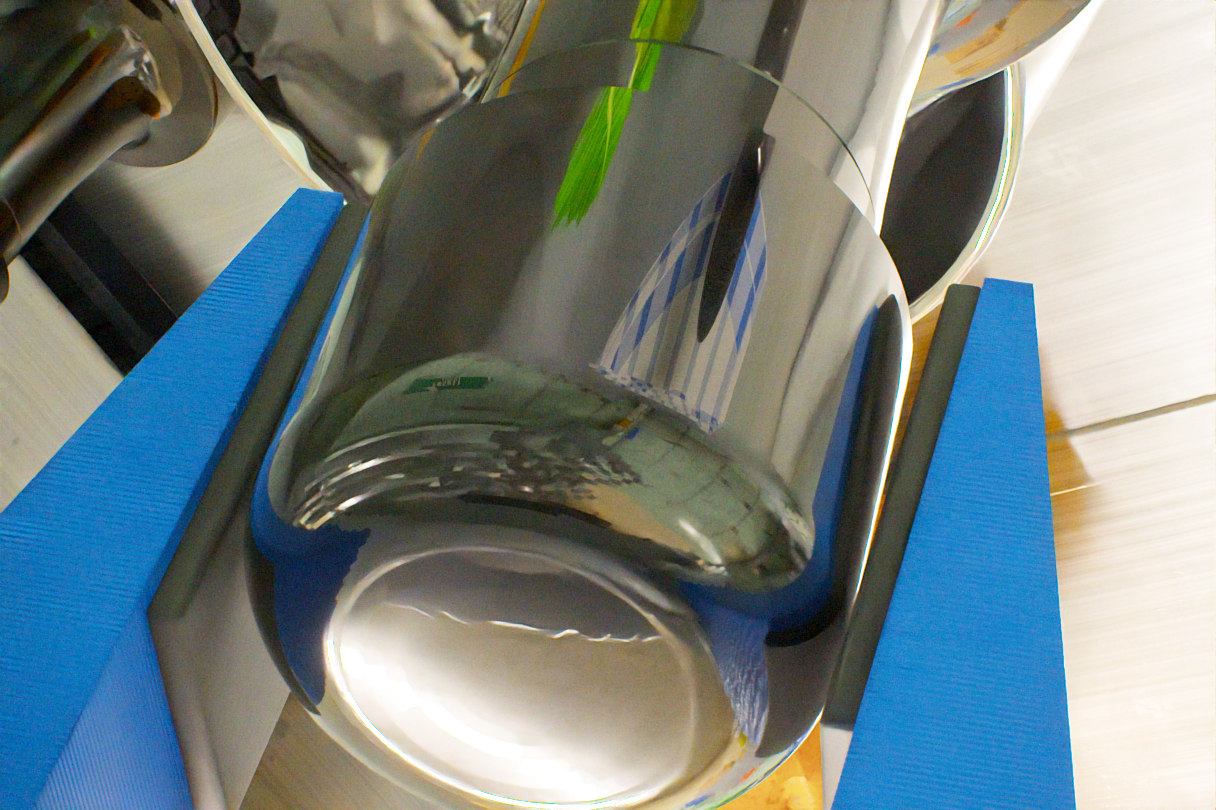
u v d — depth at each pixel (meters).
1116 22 0.521
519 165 0.174
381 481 0.162
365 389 0.164
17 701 0.166
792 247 0.173
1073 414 0.584
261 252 0.189
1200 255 0.546
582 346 0.163
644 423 0.161
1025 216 0.557
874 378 0.176
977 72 0.235
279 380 0.182
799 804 0.578
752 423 0.164
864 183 0.189
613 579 0.162
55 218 0.704
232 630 0.178
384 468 0.162
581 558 0.161
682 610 0.162
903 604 0.167
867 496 0.173
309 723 0.685
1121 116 0.534
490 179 0.173
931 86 0.237
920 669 0.164
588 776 0.171
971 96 0.415
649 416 0.161
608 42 0.187
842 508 0.169
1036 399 0.177
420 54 0.420
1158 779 0.640
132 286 0.709
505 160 0.174
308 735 0.685
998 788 0.158
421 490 0.161
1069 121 0.539
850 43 0.193
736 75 0.185
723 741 0.168
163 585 0.172
